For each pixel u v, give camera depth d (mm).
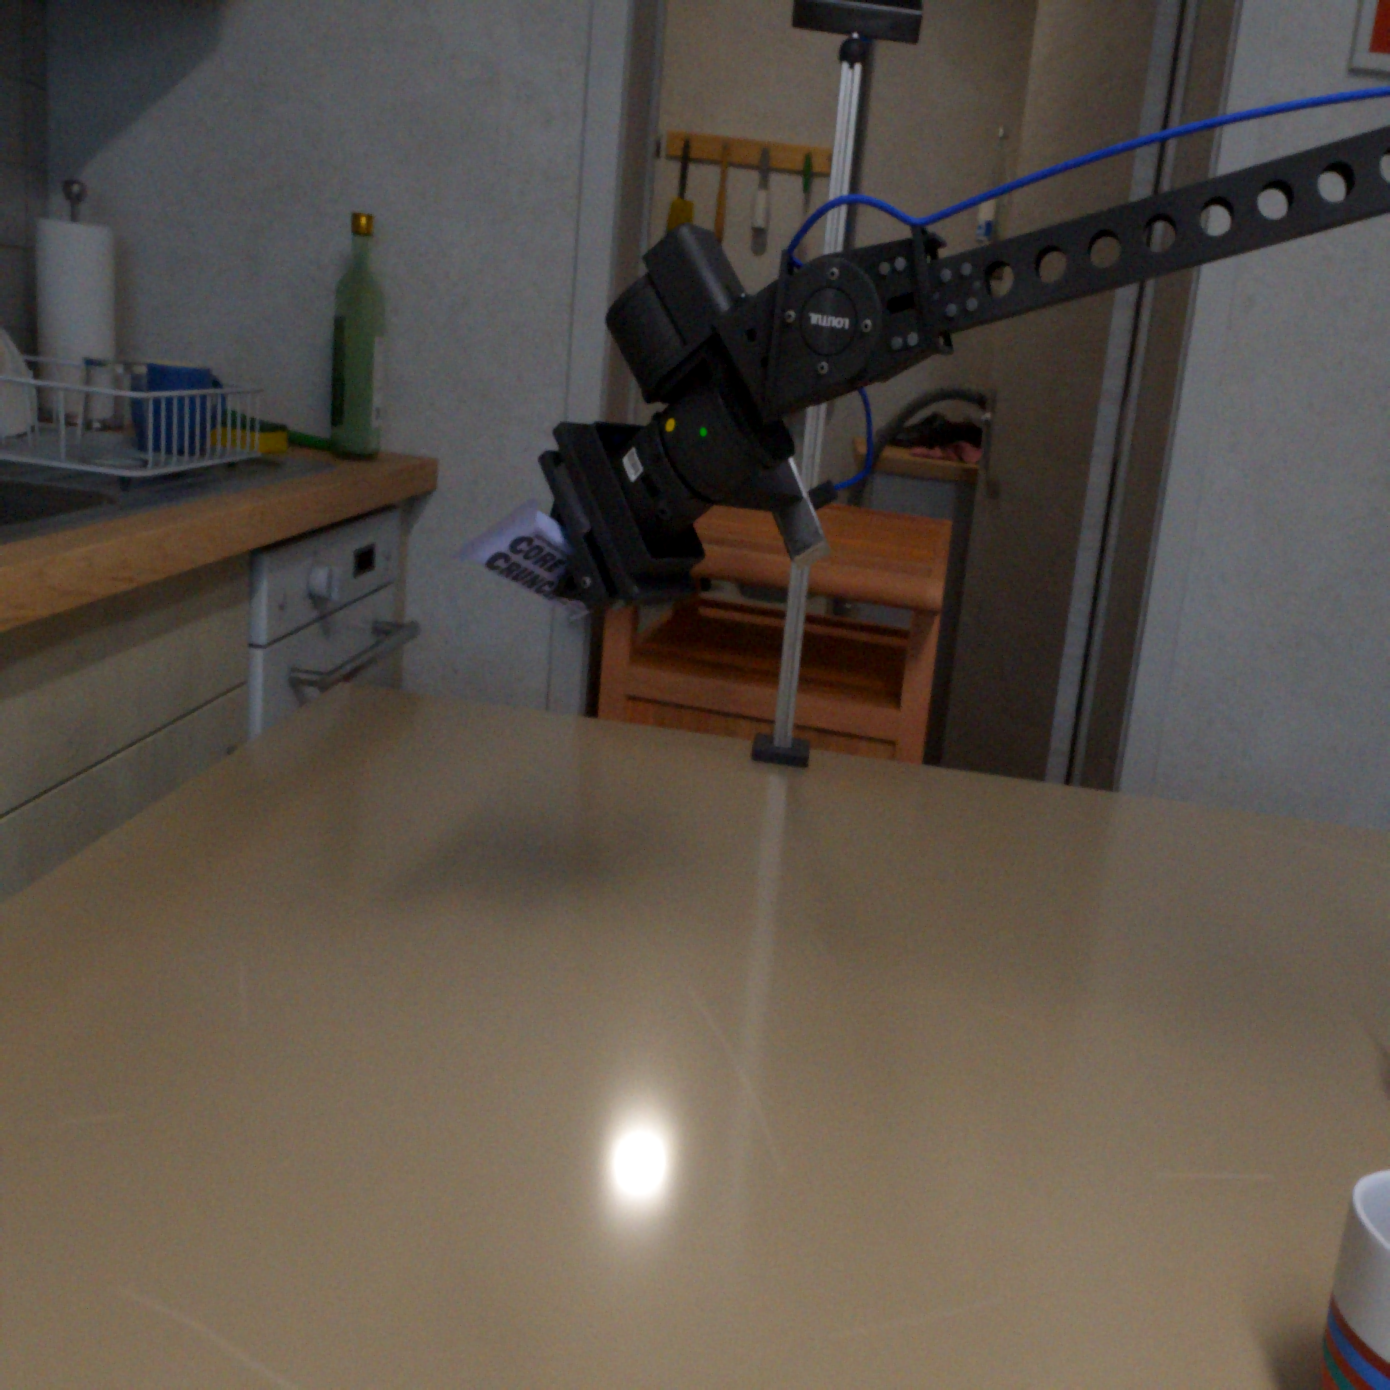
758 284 4211
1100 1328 586
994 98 4042
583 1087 722
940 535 2110
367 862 976
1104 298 2093
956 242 4134
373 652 1613
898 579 1652
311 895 911
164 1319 526
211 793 1070
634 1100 716
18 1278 537
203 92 1825
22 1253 551
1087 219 635
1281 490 1806
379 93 1805
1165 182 1935
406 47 1790
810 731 1837
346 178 1831
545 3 1764
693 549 782
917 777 1342
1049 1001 890
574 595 772
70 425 1747
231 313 1882
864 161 4110
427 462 1847
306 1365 512
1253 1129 763
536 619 1932
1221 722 1876
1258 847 1257
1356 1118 789
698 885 1009
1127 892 1103
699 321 695
